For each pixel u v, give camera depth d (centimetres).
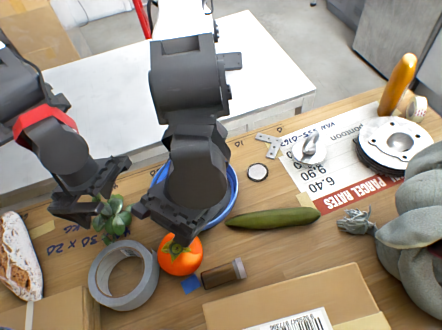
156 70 29.0
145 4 303.0
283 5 273.8
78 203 46.1
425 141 59.0
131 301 46.8
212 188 27.8
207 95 29.7
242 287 50.1
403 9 167.6
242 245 54.3
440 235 32.0
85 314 45.6
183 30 30.3
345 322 36.1
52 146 35.1
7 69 36.0
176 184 27.4
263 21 261.9
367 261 50.3
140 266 54.1
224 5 285.8
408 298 46.5
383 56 193.6
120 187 64.9
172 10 31.3
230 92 30.8
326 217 55.7
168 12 31.2
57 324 44.7
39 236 60.0
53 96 40.1
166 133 29.0
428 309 40.4
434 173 39.1
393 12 174.7
